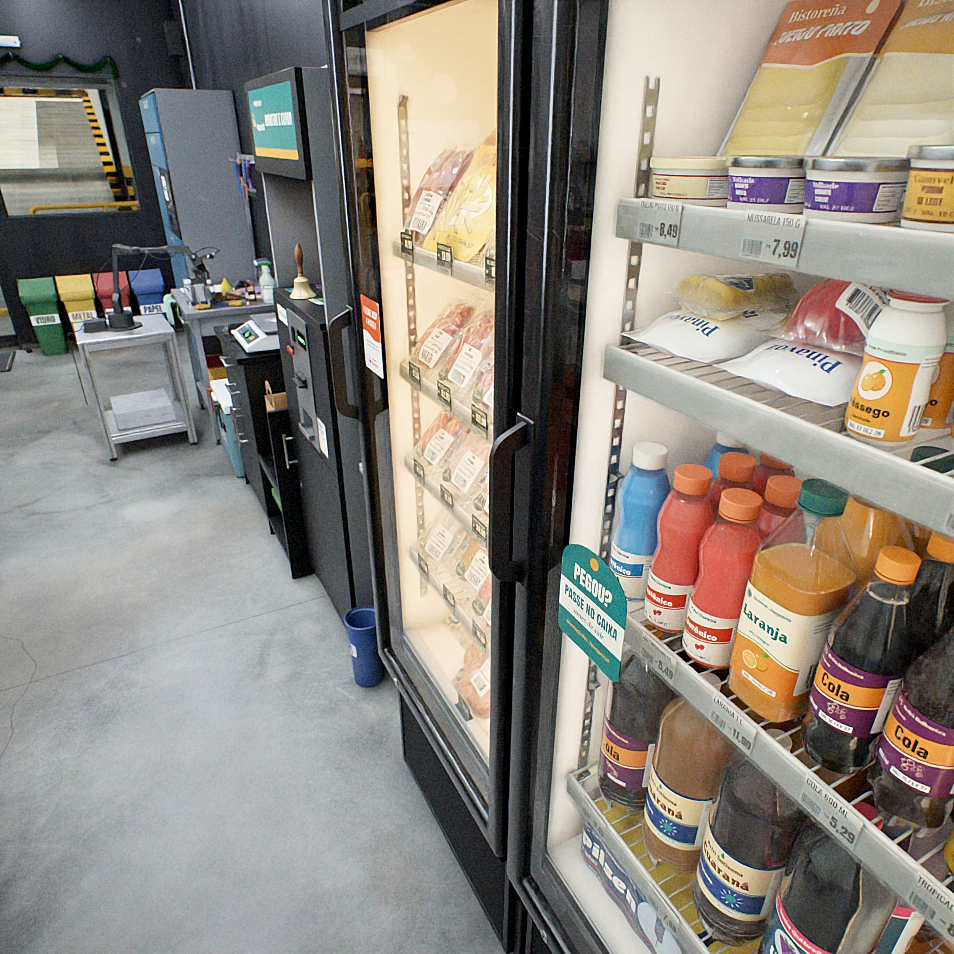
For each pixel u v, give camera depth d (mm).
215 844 1770
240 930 1578
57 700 2223
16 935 1569
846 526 681
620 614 754
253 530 3181
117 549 3035
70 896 1649
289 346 2166
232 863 1724
